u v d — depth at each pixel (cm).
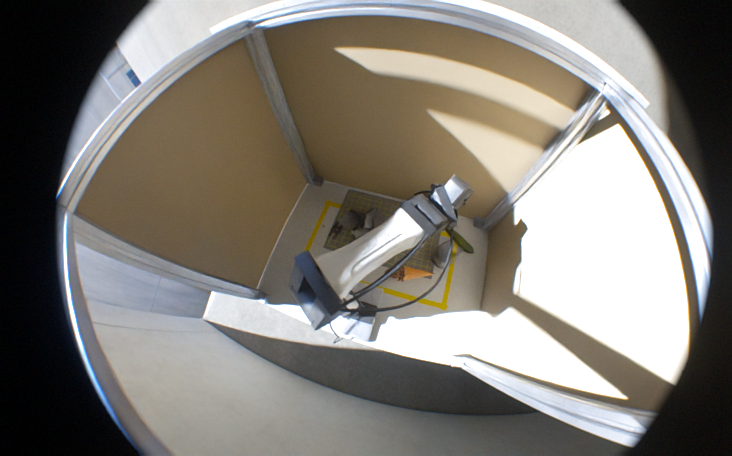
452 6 19.0
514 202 60.0
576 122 27.8
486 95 35.7
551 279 35.3
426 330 64.8
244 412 52.0
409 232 31.2
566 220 34.3
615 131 19.3
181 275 32.0
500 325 50.4
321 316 24.9
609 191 22.0
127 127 12.6
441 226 34.3
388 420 87.5
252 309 134.9
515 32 19.4
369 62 36.4
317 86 45.1
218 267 47.4
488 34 23.4
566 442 45.8
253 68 36.5
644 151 13.3
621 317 15.0
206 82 26.1
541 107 31.9
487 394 110.2
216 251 45.8
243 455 29.4
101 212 12.4
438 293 70.3
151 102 16.3
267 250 72.0
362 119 53.4
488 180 60.0
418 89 40.3
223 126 36.6
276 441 44.0
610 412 8.1
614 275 18.6
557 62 19.7
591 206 26.7
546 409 18.5
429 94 40.6
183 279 32.0
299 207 84.6
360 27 28.6
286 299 68.1
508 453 51.6
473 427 84.6
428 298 69.6
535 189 49.9
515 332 42.0
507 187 59.3
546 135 37.2
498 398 107.8
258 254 66.7
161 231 27.1
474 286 71.3
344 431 66.8
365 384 116.4
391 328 65.1
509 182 57.0
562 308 29.1
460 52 28.9
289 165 71.6
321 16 24.4
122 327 39.9
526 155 45.4
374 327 65.2
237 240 54.1
